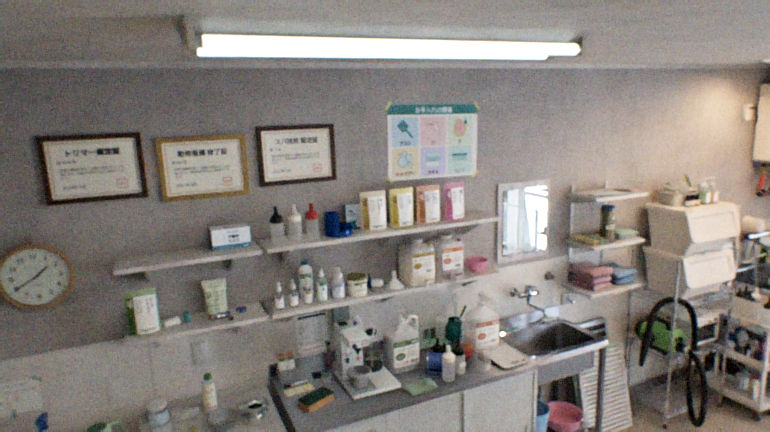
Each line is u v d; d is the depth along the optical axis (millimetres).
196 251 2402
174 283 2472
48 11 1130
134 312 2265
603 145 3454
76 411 2390
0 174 2116
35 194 2178
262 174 2539
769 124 3971
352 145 2723
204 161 2426
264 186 2569
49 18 1211
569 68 3225
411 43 1488
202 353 2578
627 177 3598
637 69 3462
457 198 2875
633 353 3949
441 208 3016
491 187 3137
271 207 2602
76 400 2382
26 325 2247
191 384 2589
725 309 3655
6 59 2028
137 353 2457
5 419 2276
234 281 2589
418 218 2813
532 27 1608
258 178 2550
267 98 2502
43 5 1067
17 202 2156
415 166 2894
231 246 2424
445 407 2612
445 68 2870
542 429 3147
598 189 3383
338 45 1401
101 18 1231
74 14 1172
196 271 2504
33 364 2284
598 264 3628
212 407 2500
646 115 3570
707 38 2070
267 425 2395
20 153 2131
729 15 1492
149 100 2293
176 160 2376
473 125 3006
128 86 2250
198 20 1244
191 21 1241
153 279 2430
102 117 2230
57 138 2162
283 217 2636
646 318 3683
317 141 2634
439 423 2614
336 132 2674
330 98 2630
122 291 2383
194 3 1095
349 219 2708
